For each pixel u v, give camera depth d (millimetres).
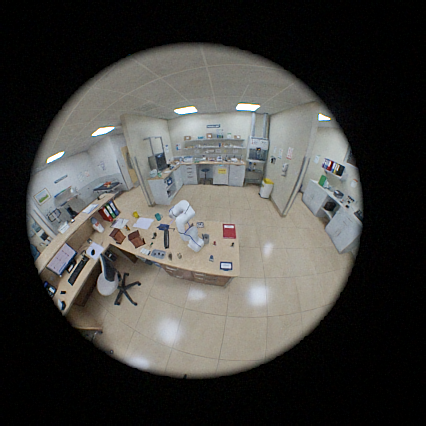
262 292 1108
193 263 923
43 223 1124
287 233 1828
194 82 900
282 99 993
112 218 1594
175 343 710
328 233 1452
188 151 3804
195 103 1813
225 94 1303
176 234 1228
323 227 1664
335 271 825
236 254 943
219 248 1024
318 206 1856
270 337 587
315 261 1163
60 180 2365
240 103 1703
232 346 625
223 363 462
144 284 1380
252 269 1429
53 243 644
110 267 904
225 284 1127
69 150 1894
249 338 661
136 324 868
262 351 474
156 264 1527
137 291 1277
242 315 926
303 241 1570
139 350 574
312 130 901
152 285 1374
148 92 978
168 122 3159
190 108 2170
